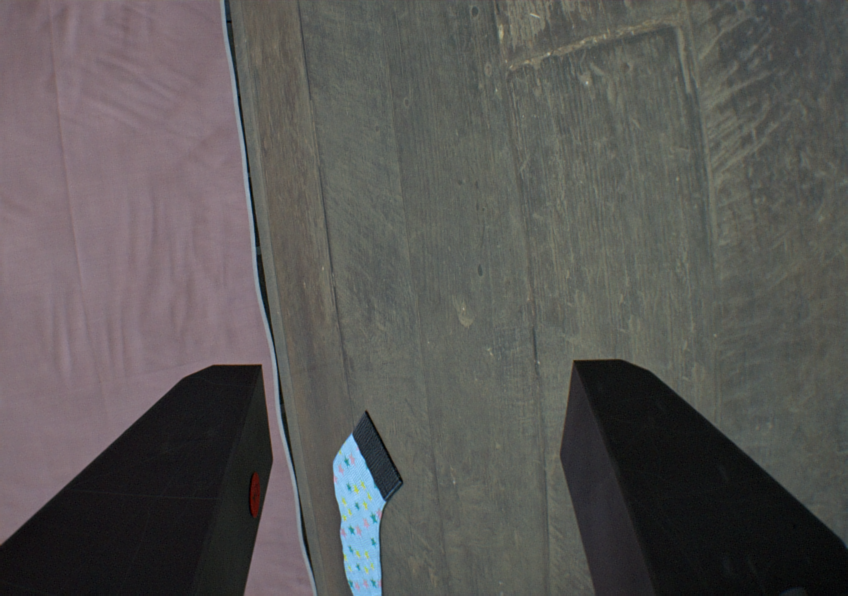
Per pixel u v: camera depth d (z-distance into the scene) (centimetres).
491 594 44.9
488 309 41.9
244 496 11.9
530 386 39.4
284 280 67.7
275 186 66.4
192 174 69.2
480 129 40.3
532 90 36.2
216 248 70.9
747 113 25.6
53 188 62.4
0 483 59.1
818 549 8.1
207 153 69.9
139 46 67.3
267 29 63.4
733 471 10.1
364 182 52.3
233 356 70.6
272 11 62.0
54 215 62.6
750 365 26.7
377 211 51.3
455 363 45.5
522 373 39.9
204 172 69.8
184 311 69.4
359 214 53.6
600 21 31.5
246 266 72.9
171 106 68.4
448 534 48.8
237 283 72.5
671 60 28.4
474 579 46.5
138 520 9.9
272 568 72.6
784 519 8.8
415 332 49.1
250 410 12.7
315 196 59.5
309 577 74.1
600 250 33.7
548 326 37.5
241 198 71.9
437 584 51.1
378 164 50.3
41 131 62.1
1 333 60.3
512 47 37.0
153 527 9.7
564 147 34.8
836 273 22.8
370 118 50.3
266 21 63.3
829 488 23.1
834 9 21.3
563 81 34.2
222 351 70.2
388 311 51.9
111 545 9.3
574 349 36.0
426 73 43.9
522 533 41.3
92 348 64.3
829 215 22.8
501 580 43.7
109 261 65.4
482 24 38.7
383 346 53.2
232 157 71.2
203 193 69.9
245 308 72.5
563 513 37.9
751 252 26.2
